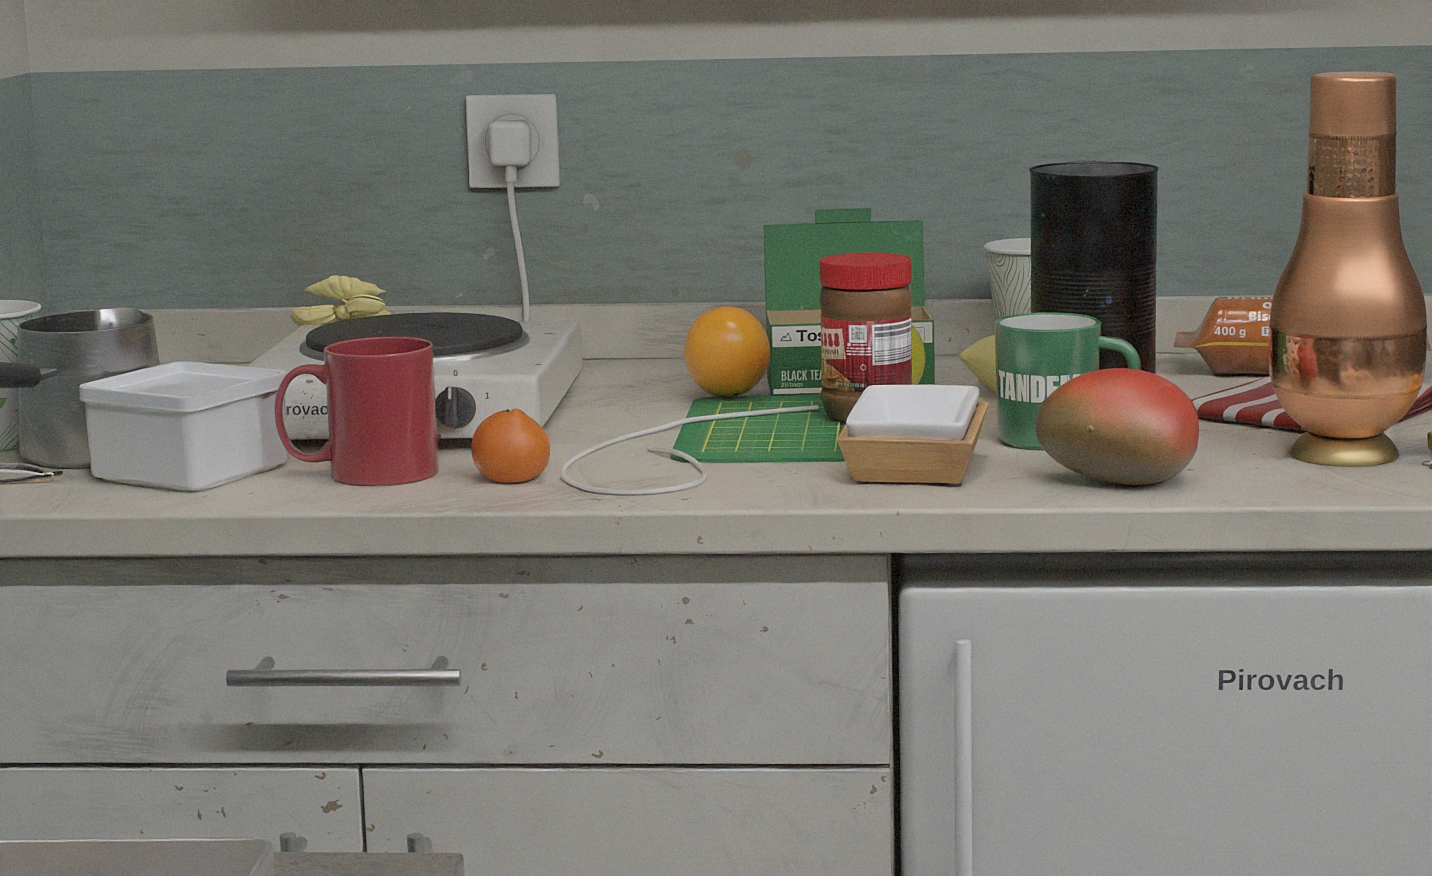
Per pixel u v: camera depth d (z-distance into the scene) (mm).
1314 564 1886
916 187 2369
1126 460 1829
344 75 2386
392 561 1869
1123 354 1982
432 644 1880
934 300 2378
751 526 1824
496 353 2114
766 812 1888
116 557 1890
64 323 2079
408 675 1841
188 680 1899
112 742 1914
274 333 2424
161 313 2428
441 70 2378
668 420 2130
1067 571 1868
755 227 2387
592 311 2398
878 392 1971
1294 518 1794
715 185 2382
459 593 1871
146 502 1890
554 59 2369
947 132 2356
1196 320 2359
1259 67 2324
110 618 1894
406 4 2362
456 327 2178
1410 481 1858
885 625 1852
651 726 1881
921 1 2335
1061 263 2033
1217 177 2347
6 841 1209
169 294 2441
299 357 2125
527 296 2394
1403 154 2331
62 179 2425
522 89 2377
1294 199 2346
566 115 2379
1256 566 1889
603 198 2392
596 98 2373
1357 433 1908
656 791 1891
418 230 2411
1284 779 1854
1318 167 1886
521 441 1902
